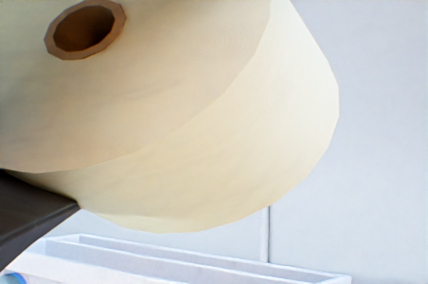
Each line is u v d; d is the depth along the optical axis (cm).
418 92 23.2
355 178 24.7
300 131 12.6
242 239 27.4
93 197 11.8
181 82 10.4
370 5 23.7
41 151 10.8
